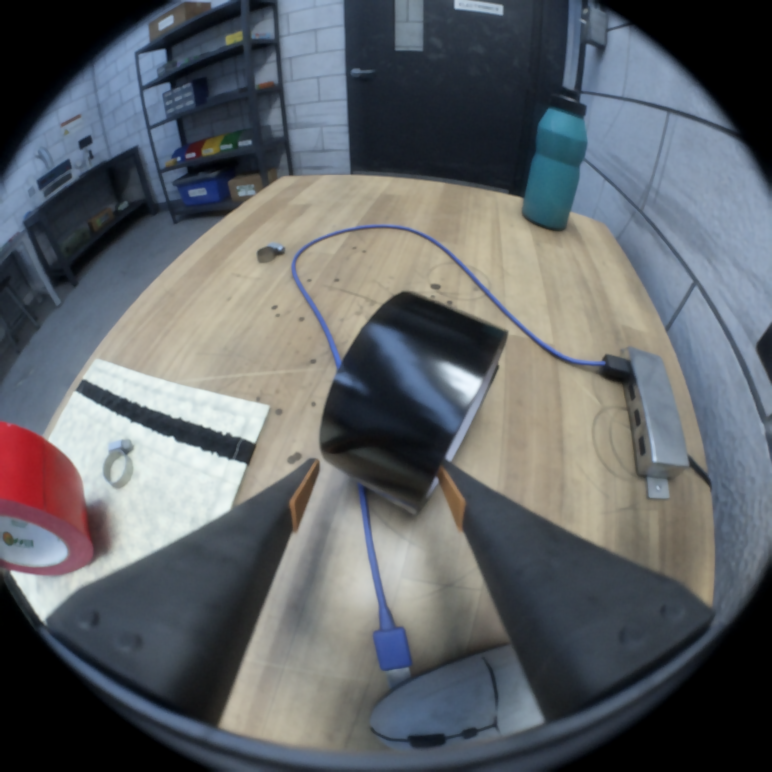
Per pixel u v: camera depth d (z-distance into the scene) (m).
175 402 0.208
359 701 0.100
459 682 0.086
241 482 0.177
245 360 0.238
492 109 1.323
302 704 0.097
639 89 0.247
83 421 0.193
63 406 0.206
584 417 0.203
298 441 0.197
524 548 0.058
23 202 1.132
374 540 0.160
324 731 0.086
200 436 0.192
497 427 0.201
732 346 0.176
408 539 0.160
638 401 0.191
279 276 0.305
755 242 0.122
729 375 0.176
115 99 1.399
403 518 0.167
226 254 0.343
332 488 0.178
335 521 0.166
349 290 0.288
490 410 0.209
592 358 0.238
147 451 0.182
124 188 2.333
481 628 0.126
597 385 0.221
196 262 0.338
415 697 0.085
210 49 1.193
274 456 0.190
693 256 0.235
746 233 0.132
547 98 1.175
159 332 0.262
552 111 0.265
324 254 0.328
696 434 0.185
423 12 0.887
